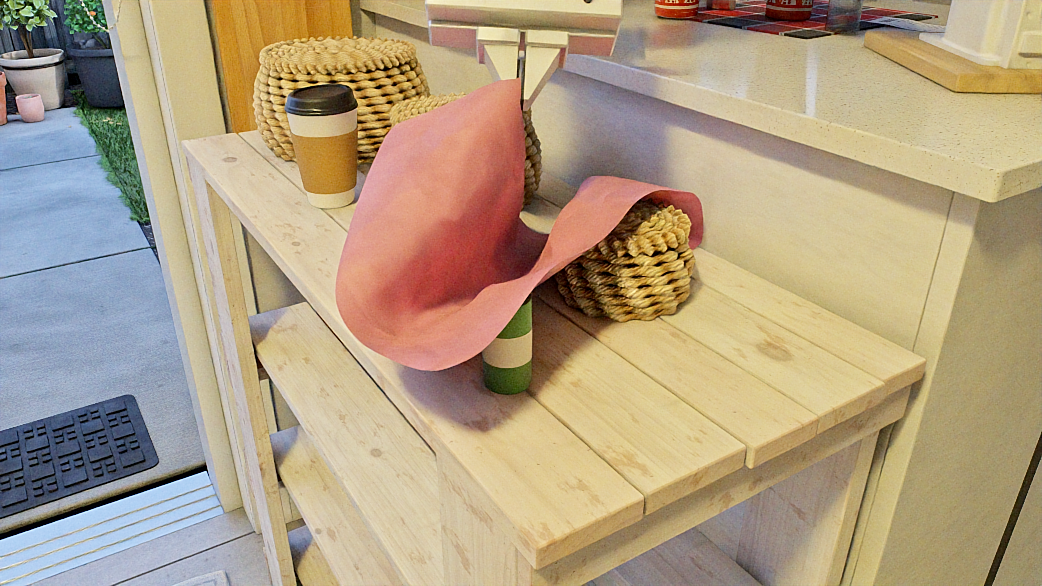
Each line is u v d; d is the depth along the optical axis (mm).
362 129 849
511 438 445
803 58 725
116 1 1050
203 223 973
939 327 520
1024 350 604
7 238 2588
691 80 641
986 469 660
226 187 812
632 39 810
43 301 2194
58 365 1901
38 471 1542
